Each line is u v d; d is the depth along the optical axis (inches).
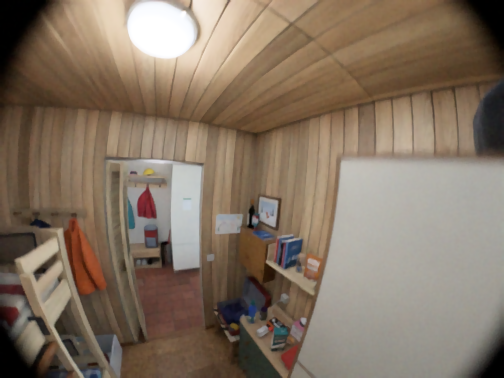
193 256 115.22
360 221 11.35
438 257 6.47
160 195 119.78
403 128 23.23
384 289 9.08
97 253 39.62
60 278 21.31
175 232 106.31
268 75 25.88
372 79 21.06
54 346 11.62
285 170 52.57
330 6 10.58
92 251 36.81
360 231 11.29
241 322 43.50
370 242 10.51
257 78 27.17
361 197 11.36
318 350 12.96
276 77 26.29
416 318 6.77
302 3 10.90
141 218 112.93
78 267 32.47
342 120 34.70
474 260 4.74
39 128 25.37
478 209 4.84
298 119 46.46
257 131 64.16
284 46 18.08
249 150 66.95
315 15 12.14
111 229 43.09
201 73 25.54
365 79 21.63
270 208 58.32
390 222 9.36
